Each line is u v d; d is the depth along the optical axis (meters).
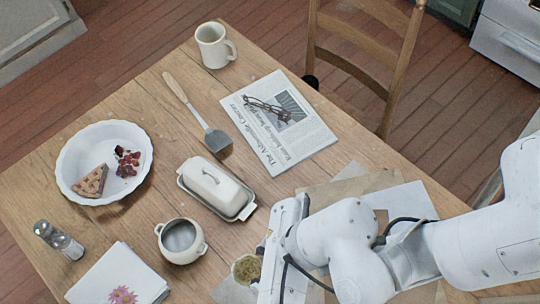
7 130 2.293
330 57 1.563
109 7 2.659
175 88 1.326
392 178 1.153
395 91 1.410
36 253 1.133
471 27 2.216
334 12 2.503
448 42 2.342
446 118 2.129
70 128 1.307
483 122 2.104
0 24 2.226
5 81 2.424
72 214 1.177
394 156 1.184
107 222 1.158
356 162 1.184
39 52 2.458
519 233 0.481
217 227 1.129
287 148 1.213
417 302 1.005
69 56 2.500
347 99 2.223
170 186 1.193
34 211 1.189
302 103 1.278
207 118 1.287
